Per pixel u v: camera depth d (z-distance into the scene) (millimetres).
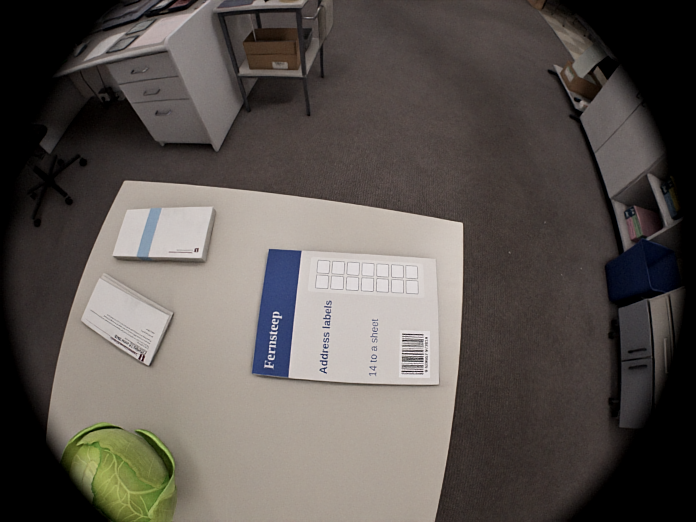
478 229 1377
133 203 559
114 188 1465
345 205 555
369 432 412
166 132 1418
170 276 499
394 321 464
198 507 355
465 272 1294
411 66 1874
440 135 1604
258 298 488
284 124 1617
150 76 1036
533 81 1923
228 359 449
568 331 1187
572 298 1248
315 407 426
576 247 1354
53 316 1170
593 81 1686
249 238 528
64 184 1498
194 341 458
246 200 558
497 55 2039
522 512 886
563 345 1163
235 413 418
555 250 1344
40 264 1279
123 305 464
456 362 452
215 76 1285
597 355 1137
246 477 381
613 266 1232
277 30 1288
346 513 363
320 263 499
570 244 1360
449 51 1998
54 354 1096
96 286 476
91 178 1503
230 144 1562
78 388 412
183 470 377
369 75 1811
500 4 2651
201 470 380
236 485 375
